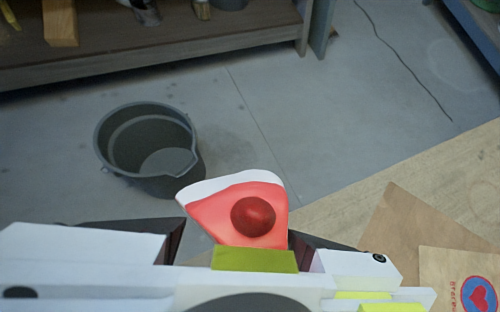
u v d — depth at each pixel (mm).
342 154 1554
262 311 78
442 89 1978
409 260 505
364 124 1671
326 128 1583
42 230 89
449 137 1836
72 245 88
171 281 86
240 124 1439
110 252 90
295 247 169
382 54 1925
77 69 1116
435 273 510
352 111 1678
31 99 1199
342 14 1948
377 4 2097
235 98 1482
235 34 1341
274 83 1586
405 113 1797
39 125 1174
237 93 1496
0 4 1020
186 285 75
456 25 2298
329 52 1789
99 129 956
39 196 1090
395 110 1781
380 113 1736
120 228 110
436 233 542
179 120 1110
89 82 1294
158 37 1197
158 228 125
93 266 82
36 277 73
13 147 1120
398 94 1837
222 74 1510
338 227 489
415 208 547
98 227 106
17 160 1109
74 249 86
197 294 77
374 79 1821
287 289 87
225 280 80
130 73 1365
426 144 1757
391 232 513
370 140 1643
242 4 1359
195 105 1404
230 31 1316
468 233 563
